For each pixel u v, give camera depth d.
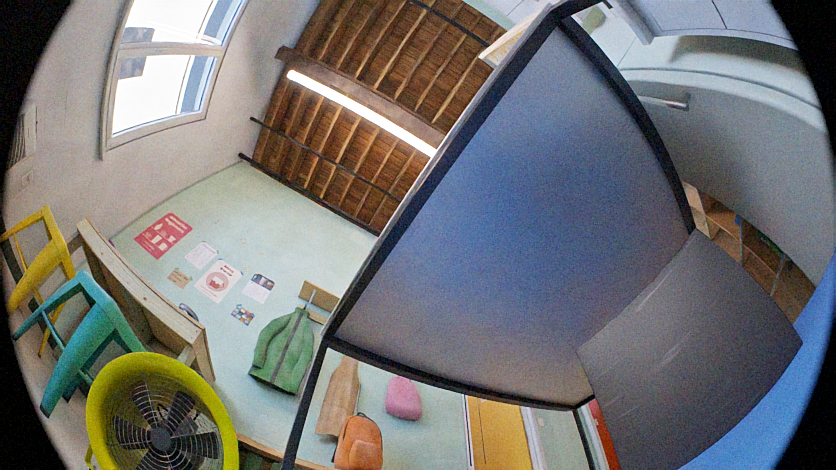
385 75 2.582
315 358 0.781
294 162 3.039
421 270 0.732
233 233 2.070
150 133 1.132
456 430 1.829
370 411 1.616
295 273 2.239
